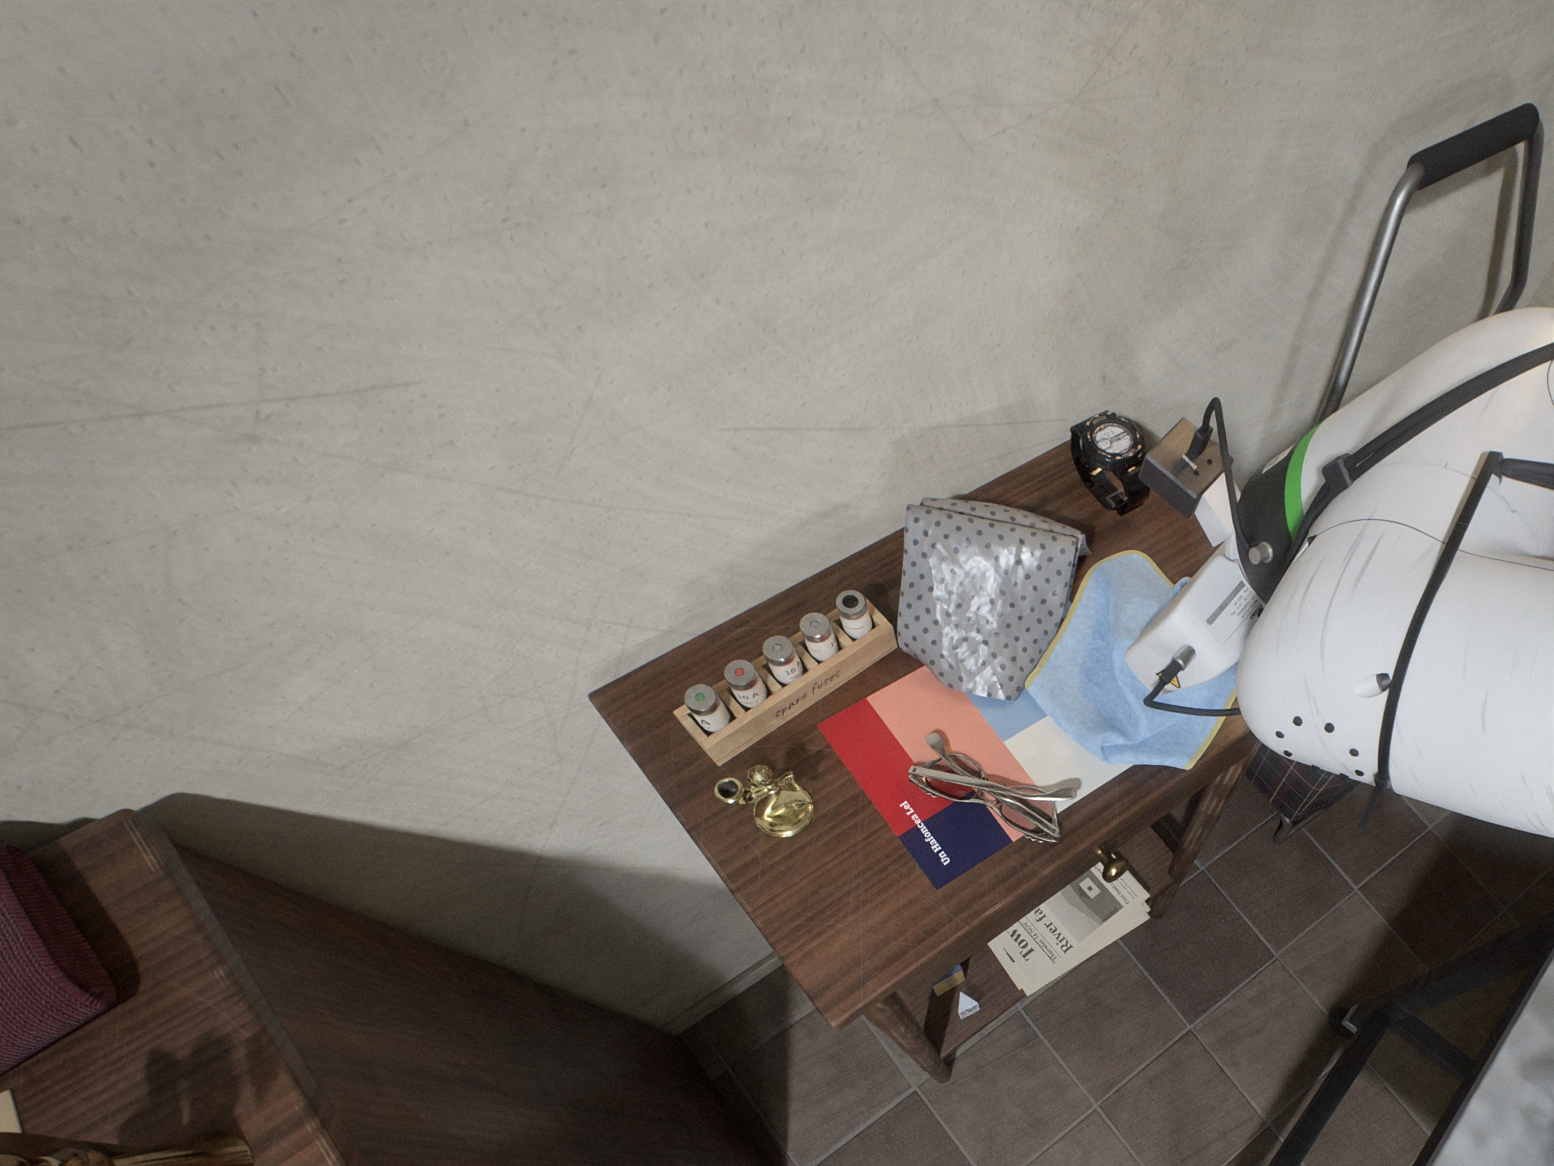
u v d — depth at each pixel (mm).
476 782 691
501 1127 663
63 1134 448
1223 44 607
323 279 395
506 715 658
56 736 470
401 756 625
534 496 539
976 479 798
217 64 328
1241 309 857
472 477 506
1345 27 666
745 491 640
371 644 545
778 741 674
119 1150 432
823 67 459
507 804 732
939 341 648
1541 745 308
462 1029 715
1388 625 327
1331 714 348
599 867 888
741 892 634
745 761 665
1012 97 538
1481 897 1614
